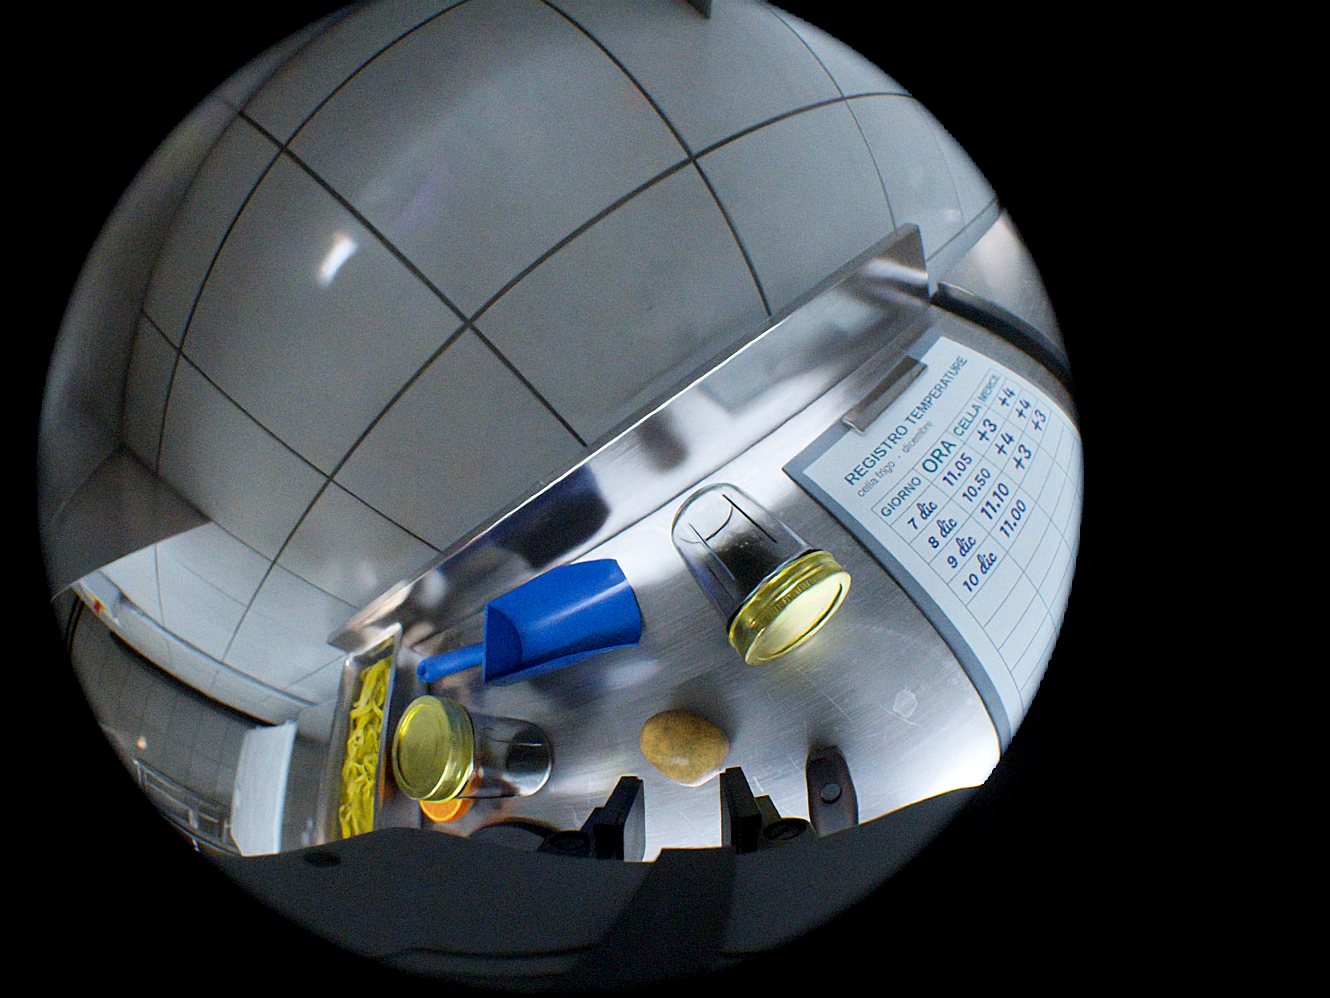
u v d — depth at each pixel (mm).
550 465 292
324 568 343
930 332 171
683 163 154
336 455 256
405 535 323
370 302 189
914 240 145
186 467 230
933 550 117
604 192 166
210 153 78
